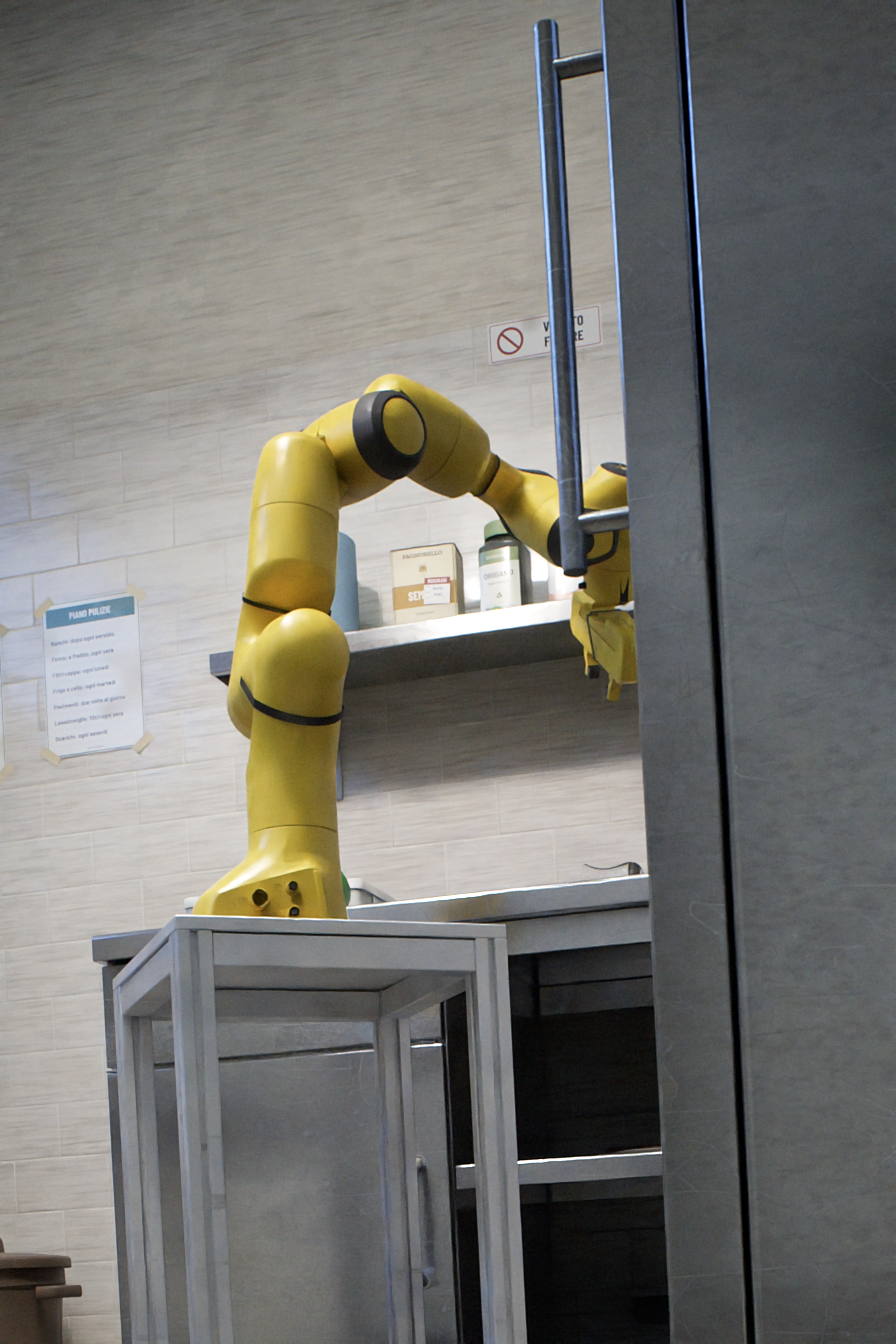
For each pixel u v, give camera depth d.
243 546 3.240
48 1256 3.097
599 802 3.087
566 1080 3.121
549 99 0.919
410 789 3.175
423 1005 2.254
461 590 2.996
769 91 0.850
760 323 0.856
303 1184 2.586
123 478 3.297
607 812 3.084
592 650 2.625
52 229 3.317
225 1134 2.614
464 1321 2.568
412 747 3.170
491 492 2.453
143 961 2.059
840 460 0.848
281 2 3.183
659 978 0.884
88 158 3.293
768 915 0.866
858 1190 0.860
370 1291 2.565
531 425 3.093
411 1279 2.362
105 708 3.320
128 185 3.273
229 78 3.214
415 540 3.155
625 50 0.870
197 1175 1.896
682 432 0.870
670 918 0.881
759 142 0.852
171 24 3.240
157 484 3.279
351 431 2.118
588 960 2.852
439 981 2.140
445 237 3.120
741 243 0.856
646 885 2.418
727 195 0.857
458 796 3.152
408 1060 2.358
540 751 3.110
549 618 2.824
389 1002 2.315
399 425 2.108
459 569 2.994
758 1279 0.874
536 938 2.489
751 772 0.865
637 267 0.873
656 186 0.869
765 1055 0.869
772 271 0.853
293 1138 2.587
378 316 3.157
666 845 0.880
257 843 2.094
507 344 3.096
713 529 0.868
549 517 2.424
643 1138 3.089
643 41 0.868
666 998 0.883
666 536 0.875
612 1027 3.096
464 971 2.022
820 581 0.853
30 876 3.375
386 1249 2.376
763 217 0.853
